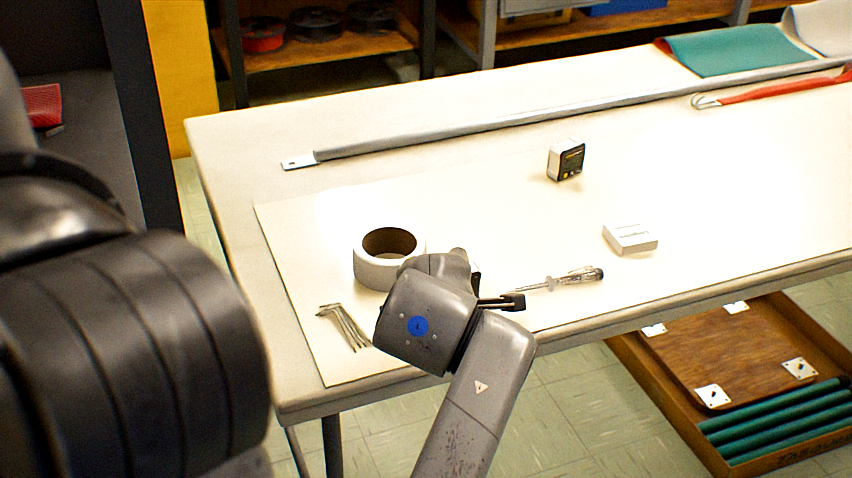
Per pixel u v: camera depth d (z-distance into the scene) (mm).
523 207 1343
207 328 322
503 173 1424
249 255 1237
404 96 1653
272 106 1612
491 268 1216
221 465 336
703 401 1974
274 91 3287
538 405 1996
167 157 914
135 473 297
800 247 1268
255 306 1146
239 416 330
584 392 2032
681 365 2068
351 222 1303
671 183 1406
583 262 1230
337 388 1029
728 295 1214
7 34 1254
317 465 1846
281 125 1553
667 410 1955
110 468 288
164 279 323
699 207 1350
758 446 1899
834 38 1900
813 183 1413
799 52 1844
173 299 319
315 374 1046
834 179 1424
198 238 2509
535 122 1576
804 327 2188
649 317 1174
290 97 3248
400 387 1065
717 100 1651
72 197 361
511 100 1646
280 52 3053
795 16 1901
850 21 1929
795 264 1240
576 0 3045
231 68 2864
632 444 1906
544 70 1757
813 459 1879
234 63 2853
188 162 2854
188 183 2749
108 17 810
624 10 3394
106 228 359
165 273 326
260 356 334
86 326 294
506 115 1550
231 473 339
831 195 1384
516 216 1322
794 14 1900
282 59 3006
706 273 1214
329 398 1028
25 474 278
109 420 287
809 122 1585
